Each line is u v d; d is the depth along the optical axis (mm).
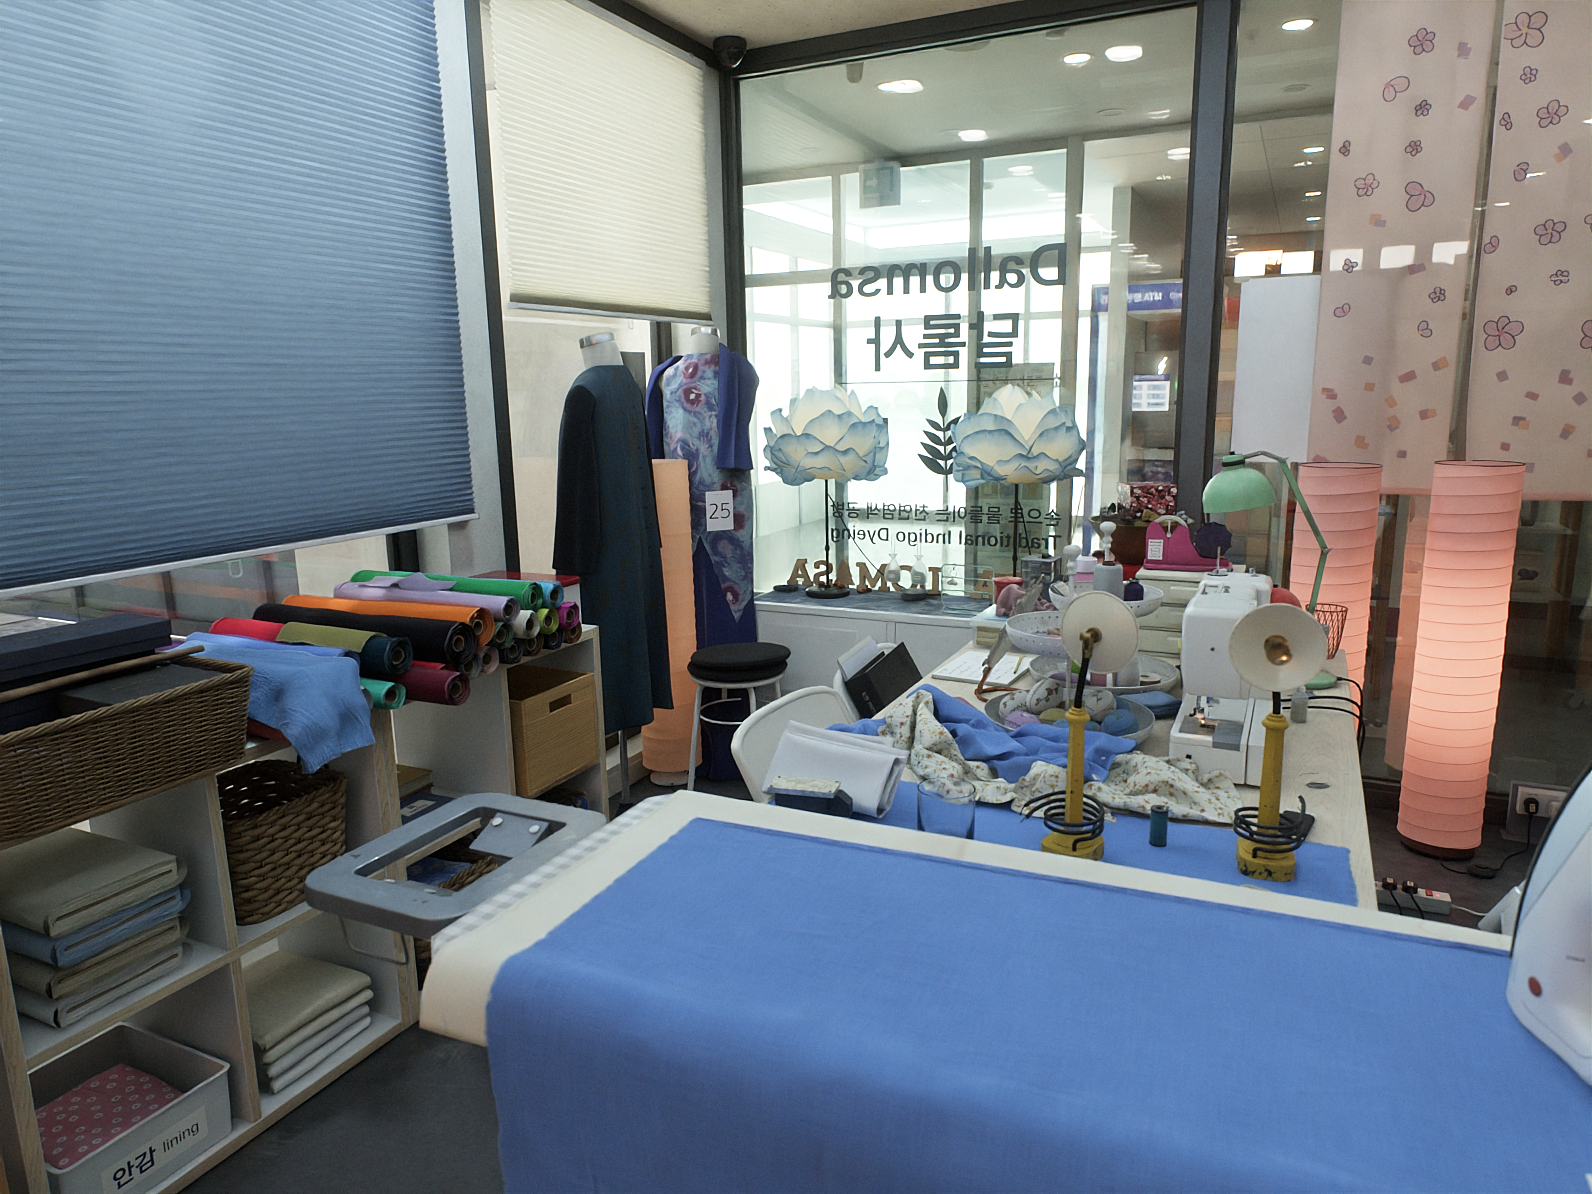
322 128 2404
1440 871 2998
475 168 2882
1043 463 3381
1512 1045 801
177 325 2129
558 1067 885
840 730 1969
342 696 1975
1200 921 993
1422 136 3020
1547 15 2838
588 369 3081
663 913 1027
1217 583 1939
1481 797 3024
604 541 3103
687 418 3736
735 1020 838
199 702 1761
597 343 3094
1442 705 2986
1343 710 2089
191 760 1767
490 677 2555
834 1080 782
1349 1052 796
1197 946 949
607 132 3351
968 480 3589
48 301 1905
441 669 2248
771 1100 796
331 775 2208
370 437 2585
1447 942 947
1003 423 3341
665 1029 846
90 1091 1967
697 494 3773
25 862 1815
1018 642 1935
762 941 972
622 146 3426
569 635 2652
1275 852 1394
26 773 1526
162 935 1828
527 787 2631
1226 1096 750
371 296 2558
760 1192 812
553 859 1161
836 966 928
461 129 2826
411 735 2717
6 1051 1592
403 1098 2112
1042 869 1107
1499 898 2837
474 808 1345
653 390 3782
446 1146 1975
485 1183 1881
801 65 3862
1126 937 967
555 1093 893
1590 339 2919
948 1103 748
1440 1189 659
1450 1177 670
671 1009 858
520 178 3006
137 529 2079
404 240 2637
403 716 2717
